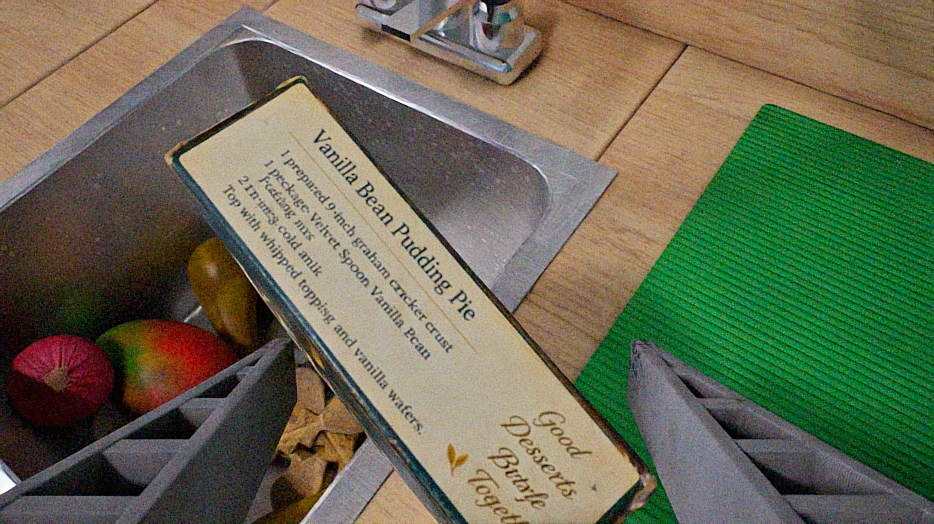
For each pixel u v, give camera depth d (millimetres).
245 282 572
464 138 453
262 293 140
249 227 123
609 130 438
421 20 373
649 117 442
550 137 438
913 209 379
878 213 379
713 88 453
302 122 132
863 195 387
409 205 129
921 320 339
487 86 471
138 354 490
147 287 565
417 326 121
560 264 381
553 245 387
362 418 122
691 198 401
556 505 115
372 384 117
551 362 122
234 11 547
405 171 534
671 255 373
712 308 353
